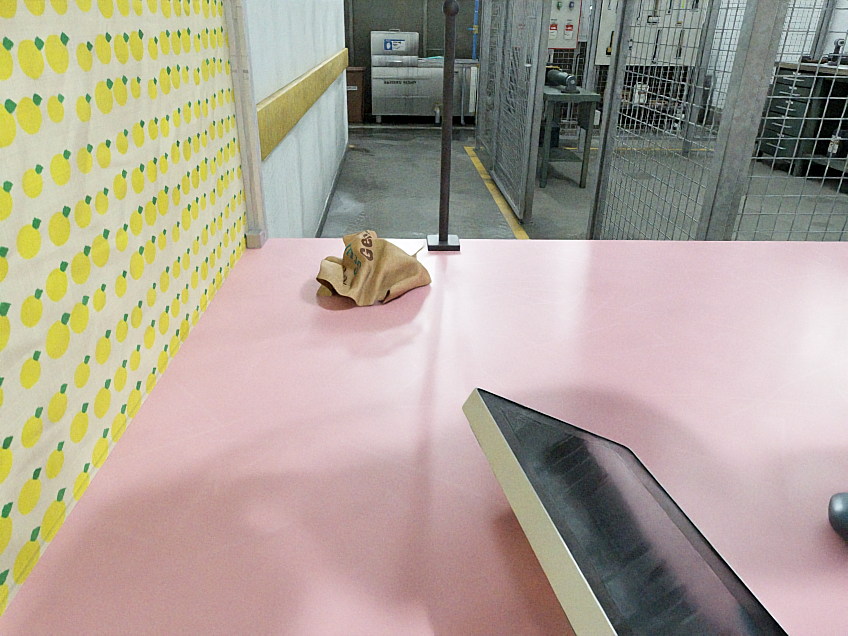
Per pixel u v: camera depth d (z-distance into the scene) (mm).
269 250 1119
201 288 871
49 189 492
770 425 658
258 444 612
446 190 1106
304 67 3067
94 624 429
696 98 6116
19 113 453
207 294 898
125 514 523
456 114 7720
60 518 509
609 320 883
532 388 716
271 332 829
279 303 914
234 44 1007
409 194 4616
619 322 878
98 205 573
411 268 933
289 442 616
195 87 845
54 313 500
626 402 693
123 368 625
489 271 1047
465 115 7731
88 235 554
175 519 519
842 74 4793
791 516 537
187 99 813
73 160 529
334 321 863
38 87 477
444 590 460
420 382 723
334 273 908
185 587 458
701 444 626
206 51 893
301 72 2962
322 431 633
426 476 574
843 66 5038
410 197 4539
